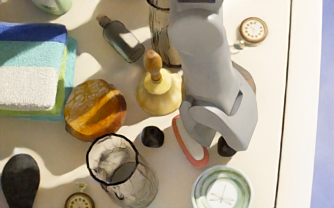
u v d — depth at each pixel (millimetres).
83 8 1017
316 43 965
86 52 990
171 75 941
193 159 893
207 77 736
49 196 916
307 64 954
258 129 927
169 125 939
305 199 885
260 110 936
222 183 895
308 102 934
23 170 880
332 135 1811
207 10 663
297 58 959
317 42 965
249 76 909
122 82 968
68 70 950
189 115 804
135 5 1012
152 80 891
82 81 974
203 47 687
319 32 971
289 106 934
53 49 888
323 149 1799
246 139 828
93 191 914
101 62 982
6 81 874
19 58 884
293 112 930
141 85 945
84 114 891
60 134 948
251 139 922
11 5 1032
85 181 920
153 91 902
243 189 887
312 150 908
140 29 996
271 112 934
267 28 971
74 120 893
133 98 958
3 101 870
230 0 1002
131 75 971
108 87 896
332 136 1810
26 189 881
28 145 946
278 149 914
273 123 928
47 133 950
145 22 1000
